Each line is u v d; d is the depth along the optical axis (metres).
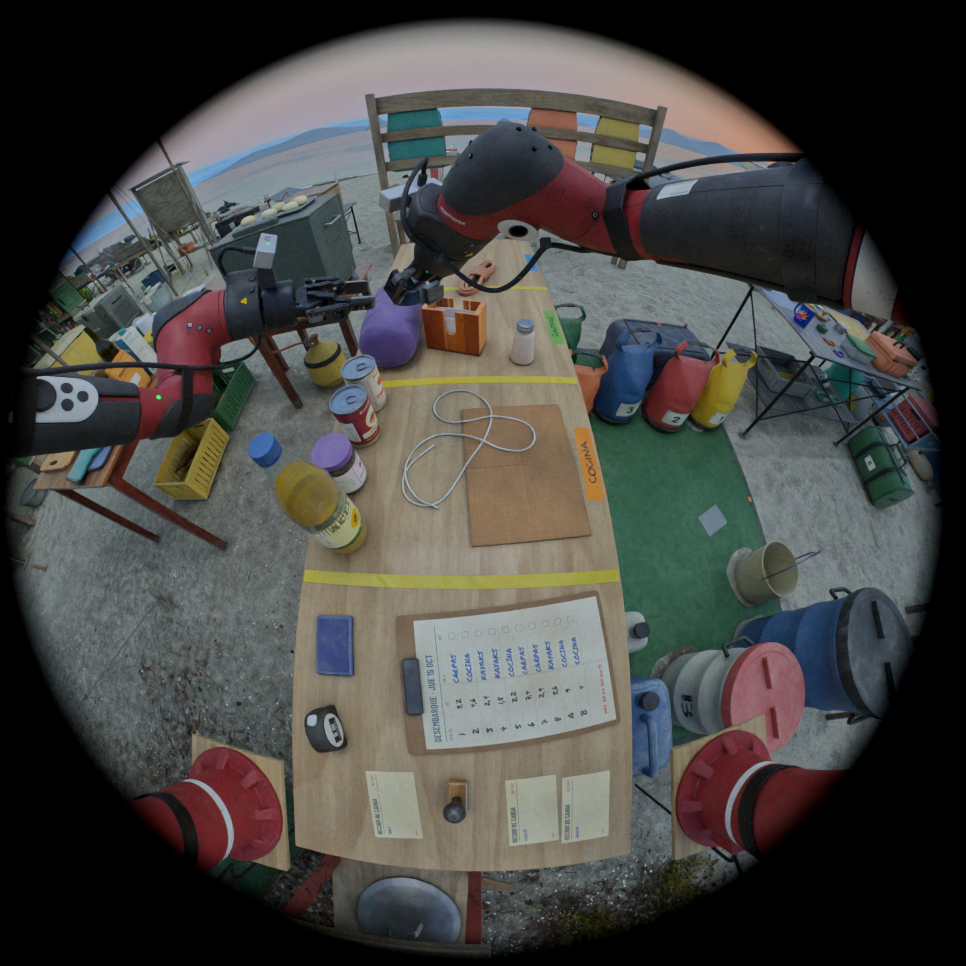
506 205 0.225
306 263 0.923
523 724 0.403
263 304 0.349
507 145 0.172
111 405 0.205
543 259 2.469
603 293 2.184
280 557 1.265
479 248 0.320
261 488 1.428
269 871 0.436
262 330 0.378
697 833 0.264
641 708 0.675
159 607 1.120
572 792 0.345
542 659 0.450
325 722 0.360
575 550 0.533
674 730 0.890
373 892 0.374
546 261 2.447
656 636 1.078
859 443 1.366
